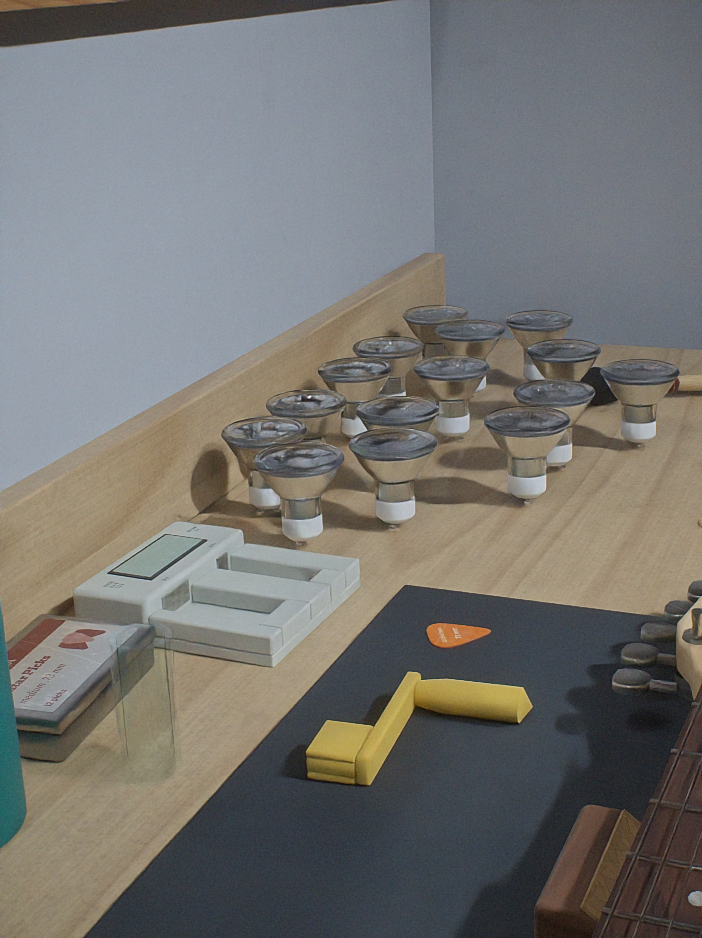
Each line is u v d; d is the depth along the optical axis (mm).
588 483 909
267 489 863
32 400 777
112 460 787
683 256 1254
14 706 619
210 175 935
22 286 759
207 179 931
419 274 1200
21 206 752
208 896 517
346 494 908
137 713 653
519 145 1278
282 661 696
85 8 789
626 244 1270
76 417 817
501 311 1332
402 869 528
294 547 825
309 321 1039
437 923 497
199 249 930
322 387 1038
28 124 752
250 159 984
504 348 1224
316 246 1095
